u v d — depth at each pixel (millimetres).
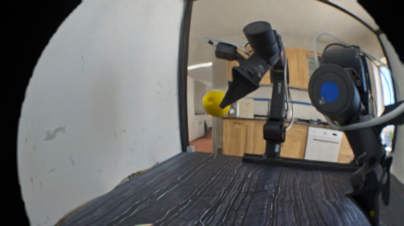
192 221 202
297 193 266
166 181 332
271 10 883
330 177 315
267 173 379
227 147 1924
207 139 4552
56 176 103
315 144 1423
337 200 207
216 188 308
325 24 681
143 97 351
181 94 516
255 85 198
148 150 407
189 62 2274
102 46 142
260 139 1719
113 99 255
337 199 210
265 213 217
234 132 1820
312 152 1468
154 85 397
